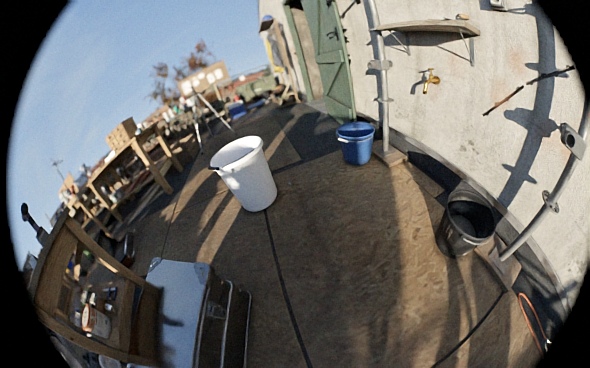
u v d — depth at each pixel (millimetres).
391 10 586
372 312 532
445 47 462
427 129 889
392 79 977
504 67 221
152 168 1451
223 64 4168
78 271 452
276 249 888
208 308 402
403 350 359
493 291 328
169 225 1268
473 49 321
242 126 2864
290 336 524
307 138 1831
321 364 406
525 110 210
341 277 692
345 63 1131
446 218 542
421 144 990
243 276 792
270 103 3738
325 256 794
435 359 264
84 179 1231
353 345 444
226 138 2594
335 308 589
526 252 268
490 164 502
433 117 797
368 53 1044
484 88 383
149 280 456
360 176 1169
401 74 872
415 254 660
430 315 425
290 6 1883
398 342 395
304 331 534
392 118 1191
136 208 1756
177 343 266
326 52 1394
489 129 449
